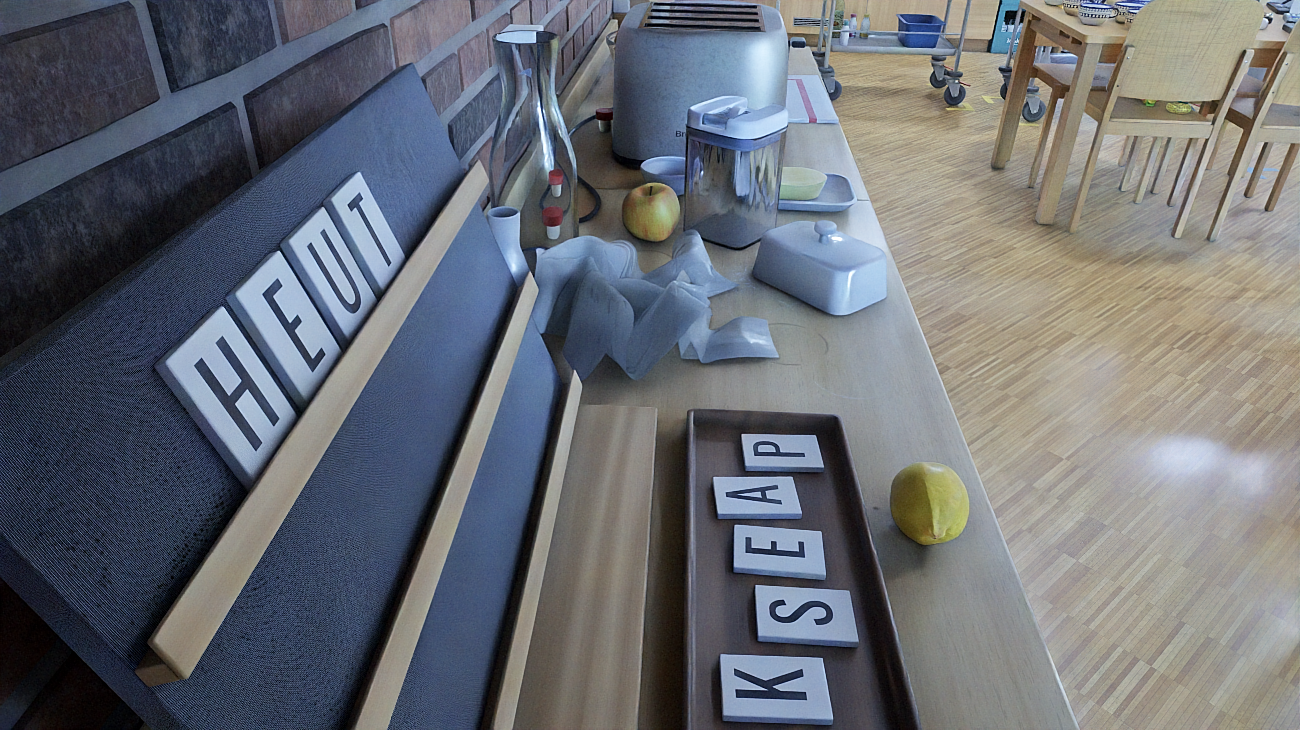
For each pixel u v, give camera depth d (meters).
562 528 0.600
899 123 4.656
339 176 0.451
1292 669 1.585
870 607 0.551
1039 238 3.315
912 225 3.409
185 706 0.270
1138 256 3.182
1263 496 2.008
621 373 0.798
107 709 0.404
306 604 0.338
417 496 0.442
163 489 0.284
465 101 0.941
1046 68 3.810
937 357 2.532
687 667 0.491
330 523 0.366
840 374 0.802
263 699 0.303
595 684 0.489
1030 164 4.087
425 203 0.548
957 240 3.286
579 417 0.715
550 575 0.561
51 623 0.245
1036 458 2.120
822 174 1.180
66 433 0.255
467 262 0.590
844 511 0.630
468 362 0.547
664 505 0.640
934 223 3.430
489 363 0.577
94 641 0.249
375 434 0.419
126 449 0.274
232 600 0.281
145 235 0.410
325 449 0.351
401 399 0.453
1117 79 3.033
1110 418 2.274
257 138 0.510
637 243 1.056
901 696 0.485
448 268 0.556
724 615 0.543
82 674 0.385
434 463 0.469
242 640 0.301
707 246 1.051
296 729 0.315
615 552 0.580
